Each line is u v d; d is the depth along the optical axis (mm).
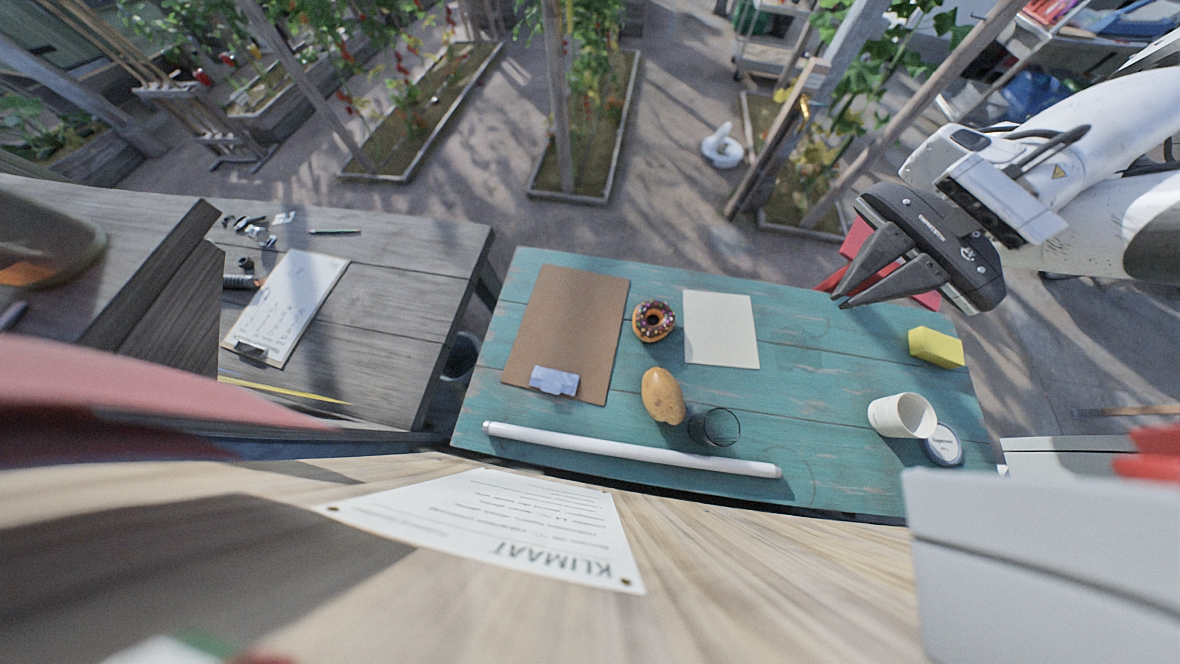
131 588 64
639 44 3026
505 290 666
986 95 1987
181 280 193
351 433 392
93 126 2113
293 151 2239
